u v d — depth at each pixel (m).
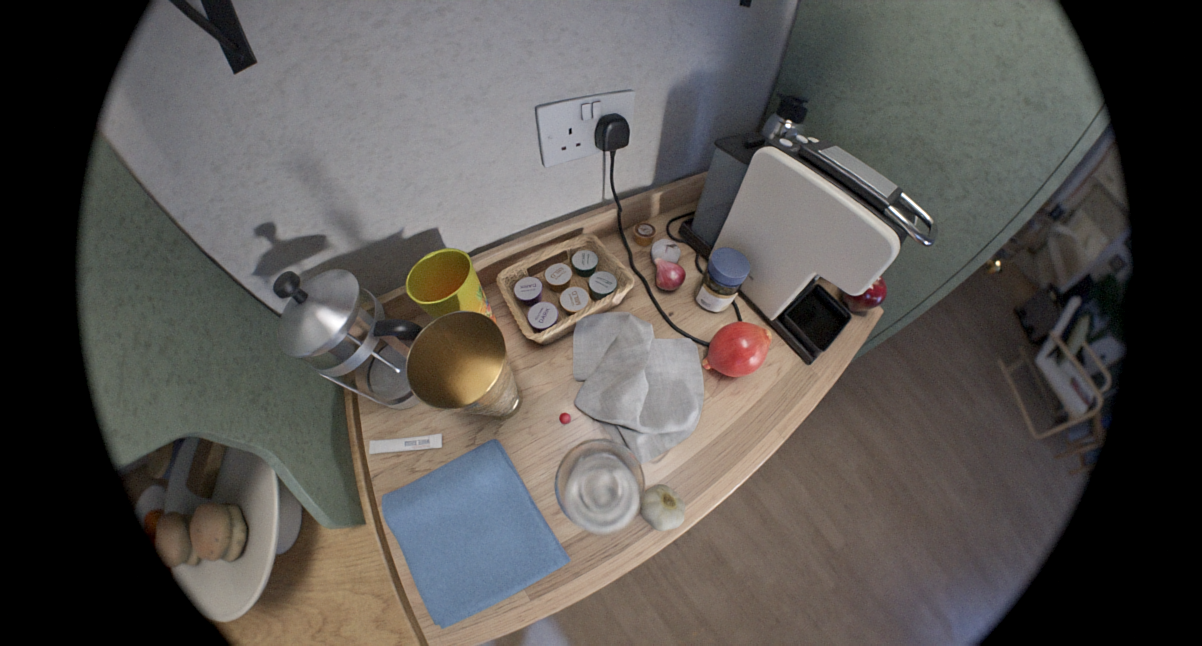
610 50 0.306
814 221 0.280
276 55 0.134
